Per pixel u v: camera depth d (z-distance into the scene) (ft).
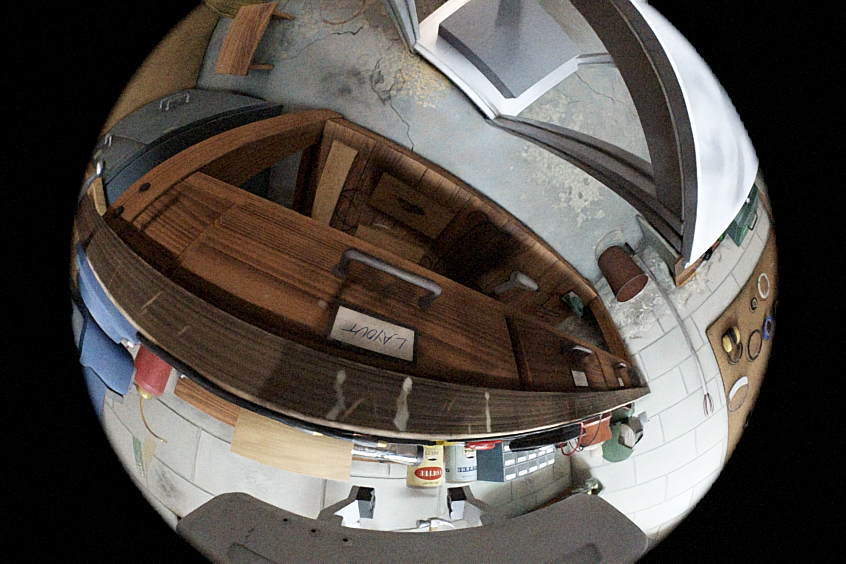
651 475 1.041
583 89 1.517
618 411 1.788
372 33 1.297
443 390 0.451
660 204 0.324
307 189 2.255
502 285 3.308
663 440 1.292
